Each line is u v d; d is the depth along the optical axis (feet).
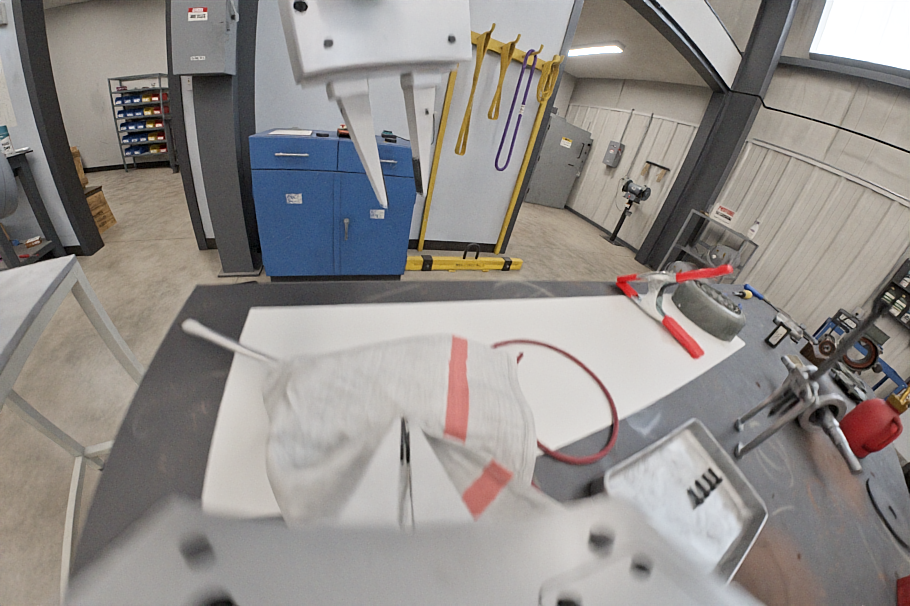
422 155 0.674
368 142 0.580
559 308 1.231
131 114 8.426
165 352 0.589
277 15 3.400
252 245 6.013
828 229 5.179
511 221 8.179
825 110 4.502
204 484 0.391
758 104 6.316
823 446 0.704
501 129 6.318
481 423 0.560
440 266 7.001
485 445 0.544
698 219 9.475
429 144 0.665
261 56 3.777
